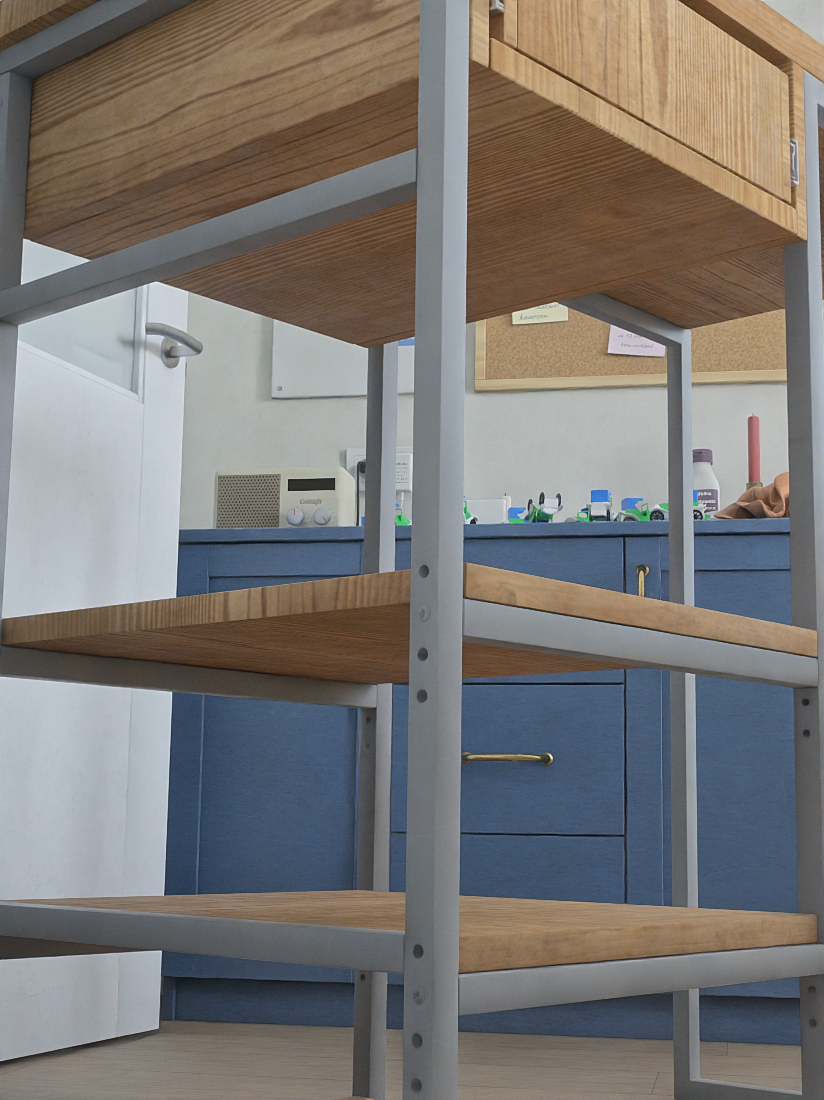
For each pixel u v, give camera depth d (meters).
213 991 2.675
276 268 1.449
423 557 0.984
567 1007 2.566
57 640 1.268
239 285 1.497
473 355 3.159
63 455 2.337
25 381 2.260
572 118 1.132
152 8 1.256
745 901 2.519
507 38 1.073
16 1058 2.225
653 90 1.200
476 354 3.140
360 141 1.176
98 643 1.285
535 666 1.416
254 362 3.242
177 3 1.248
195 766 2.710
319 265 1.440
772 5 3.160
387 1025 2.614
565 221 1.326
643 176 1.231
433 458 0.989
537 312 3.133
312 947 1.002
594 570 2.638
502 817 2.601
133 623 1.200
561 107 1.116
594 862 2.563
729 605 2.596
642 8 1.199
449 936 0.950
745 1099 1.904
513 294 1.510
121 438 2.481
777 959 1.216
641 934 1.100
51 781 2.273
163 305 2.614
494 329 3.147
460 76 1.036
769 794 2.538
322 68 1.139
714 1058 2.336
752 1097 1.898
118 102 1.296
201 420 3.243
